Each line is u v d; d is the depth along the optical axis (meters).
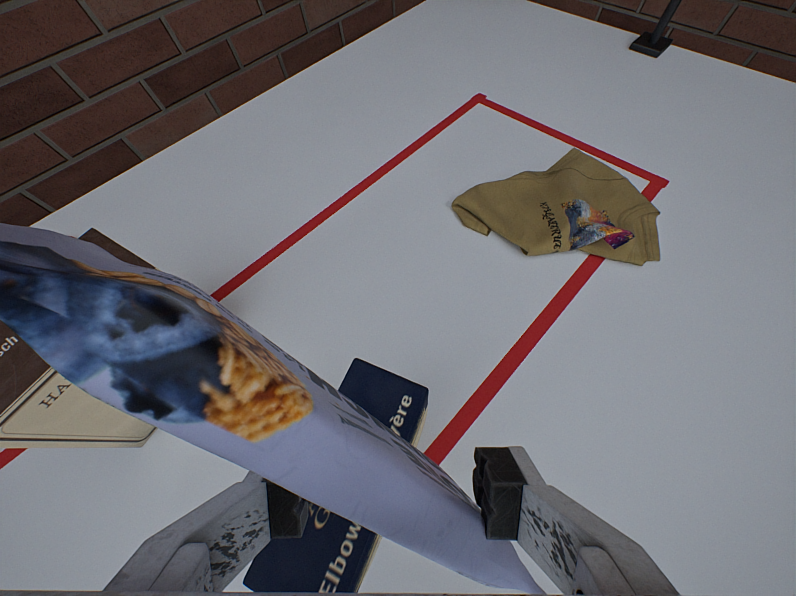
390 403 0.150
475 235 0.449
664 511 0.291
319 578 0.122
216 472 0.329
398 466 0.066
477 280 0.415
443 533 0.072
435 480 0.079
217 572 0.068
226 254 0.461
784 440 0.311
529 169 0.502
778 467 0.301
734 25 0.826
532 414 0.336
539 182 0.478
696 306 0.380
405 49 0.691
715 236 0.424
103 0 0.566
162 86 0.698
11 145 0.592
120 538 0.308
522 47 0.666
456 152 0.530
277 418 0.050
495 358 0.366
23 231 0.050
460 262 0.430
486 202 0.455
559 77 0.609
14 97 0.560
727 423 0.321
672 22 0.900
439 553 0.073
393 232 0.460
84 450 0.347
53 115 0.607
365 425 0.079
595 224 0.414
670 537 0.283
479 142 0.538
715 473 0.302
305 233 0.469
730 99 0.549
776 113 0.526
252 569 0.125
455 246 0.442
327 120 0.592
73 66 0.588
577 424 0.329
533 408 0.339
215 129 0.600
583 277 0.407
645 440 0.319
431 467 0.101
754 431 0.316
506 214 0.446
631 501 0.296
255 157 0.556
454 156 0.526
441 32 0.715
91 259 0.060
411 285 0.418
